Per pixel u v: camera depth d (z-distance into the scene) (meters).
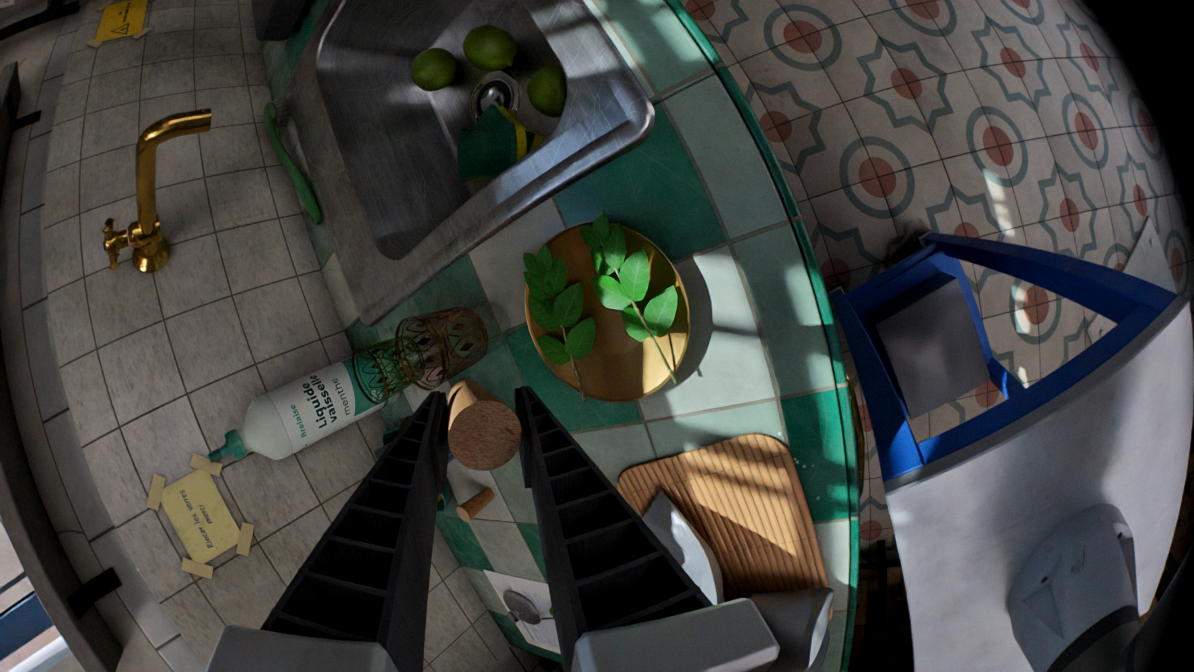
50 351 0.219
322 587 0.057
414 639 0.062
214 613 0.320
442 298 0.368
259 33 0.302
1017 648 0.095
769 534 0.246
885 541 0.861
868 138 0.564
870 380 0.304
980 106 0.304
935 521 0.154
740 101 0.159
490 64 0.355
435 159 0.469
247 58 0.405
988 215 0.419
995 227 0.415
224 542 0.352
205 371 0.374
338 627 0.064
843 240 0.716
